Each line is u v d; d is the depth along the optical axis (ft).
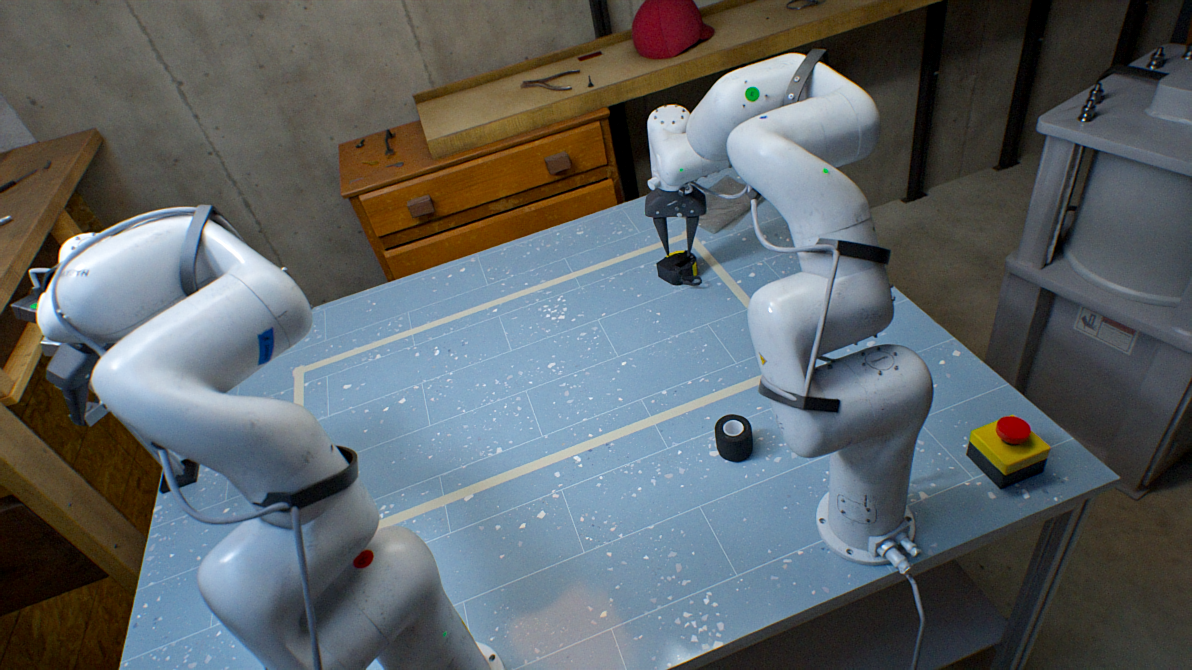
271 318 2.054
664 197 4.259
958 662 5.002
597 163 6.322
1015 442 3.152
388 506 3.822
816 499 3.380
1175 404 5.033
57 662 5.415
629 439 3.862
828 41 7.609
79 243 2.904
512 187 6.214
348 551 2.158
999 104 8.796
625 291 4.842
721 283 4.718
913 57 8.039
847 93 2.648
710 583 3.163
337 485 2.101
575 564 3.355
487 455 3.963
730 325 4.396
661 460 3.717
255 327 2.026
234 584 1.969
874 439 2.720
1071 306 5.586
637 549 3.354
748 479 3.532
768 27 6.343
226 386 2.028
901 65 8.053
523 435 4.026
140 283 2.101
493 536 3.556
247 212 6.843
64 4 5.530
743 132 2.586
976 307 7.517
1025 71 8.449
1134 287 5.011
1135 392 5.245
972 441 3.322
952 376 3.785
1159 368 5.004
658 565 3.273
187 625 3.503
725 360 4.178
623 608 3.150
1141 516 5.546
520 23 6.573
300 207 6.964
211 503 4.077
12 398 4.000
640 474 3.675
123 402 1.823
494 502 3.712
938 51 7.919
